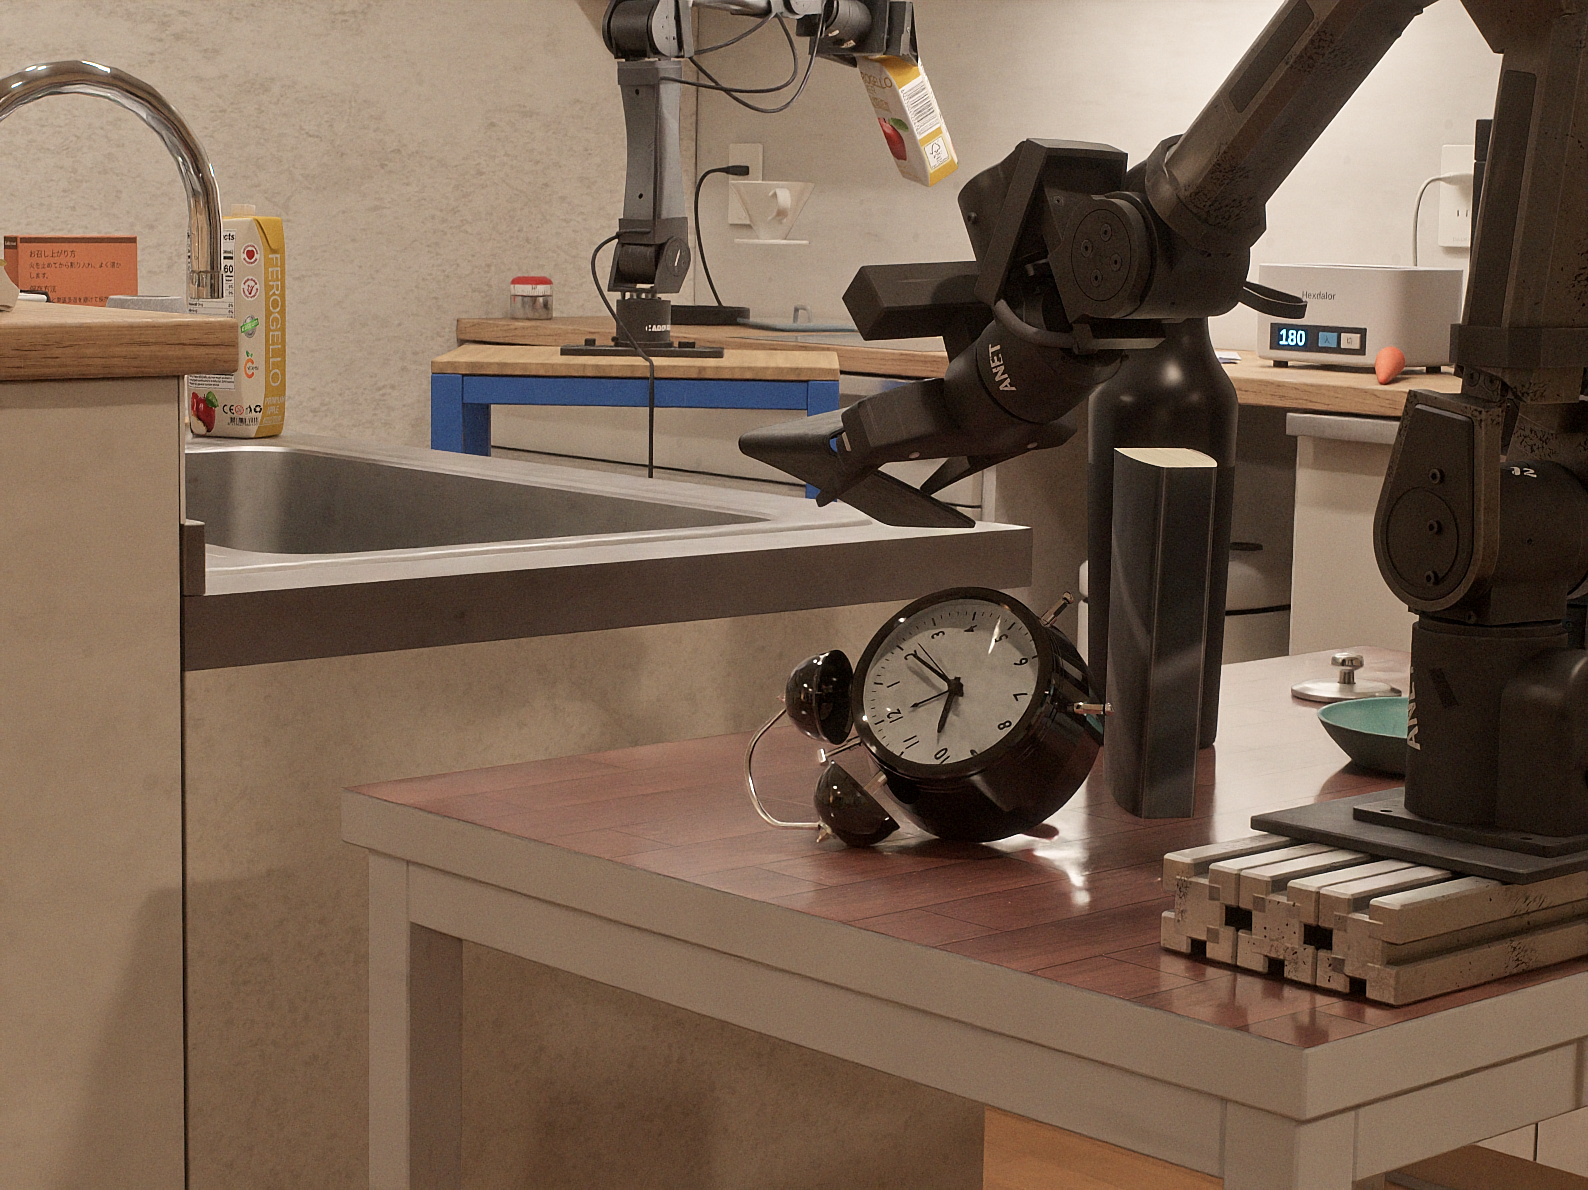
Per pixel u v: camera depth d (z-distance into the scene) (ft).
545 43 14.886
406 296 14.522
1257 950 4.046
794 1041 4.435
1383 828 4.249
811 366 11.426
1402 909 3.873
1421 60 12.170
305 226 14.118
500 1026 6.044
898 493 5.467
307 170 14.093
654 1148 6.341
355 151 14.250
